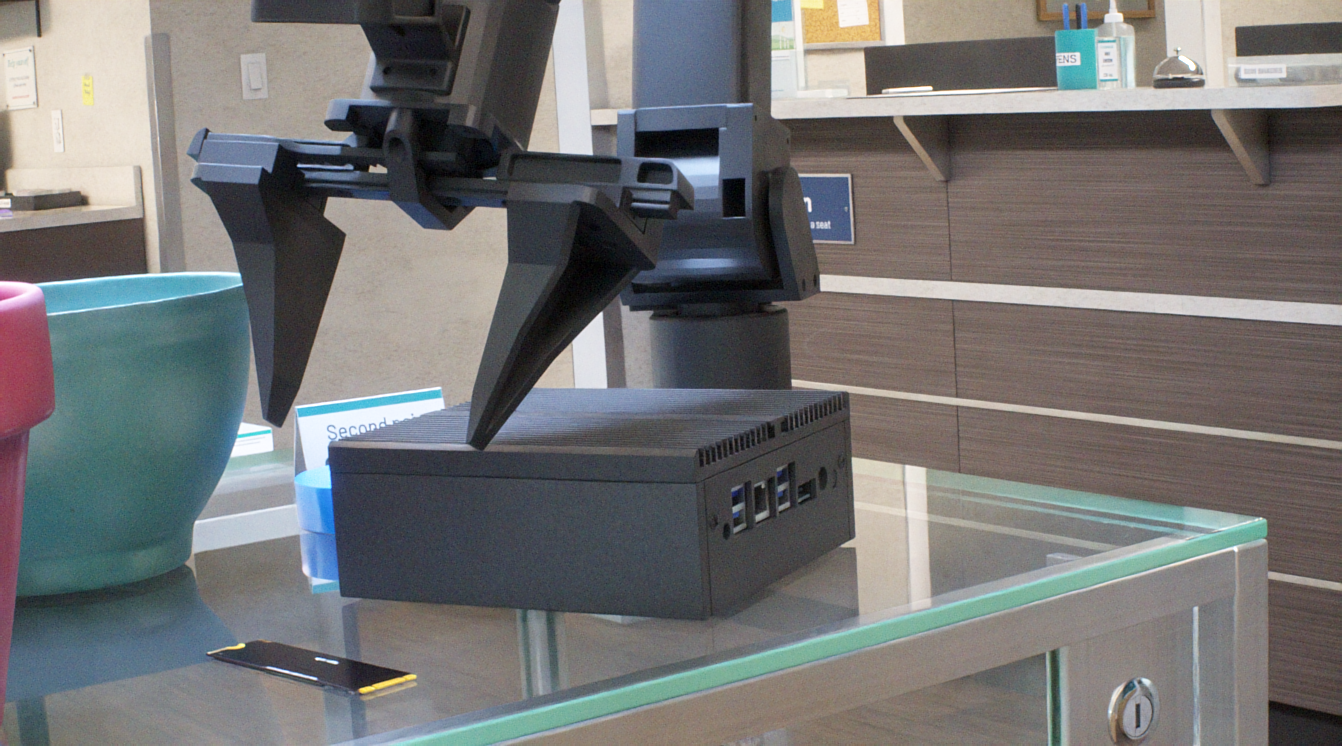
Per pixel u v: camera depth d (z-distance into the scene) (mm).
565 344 709
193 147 743
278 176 719
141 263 5535
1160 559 782
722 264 939
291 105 5609
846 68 4949
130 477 787
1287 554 3403
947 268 3949
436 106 694
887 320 4096
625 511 719
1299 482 3368
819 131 4181
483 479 741
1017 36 7093
